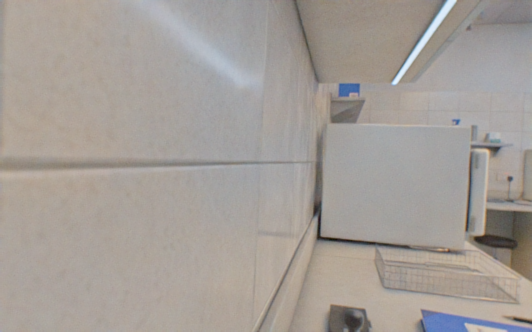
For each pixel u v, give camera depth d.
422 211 1.159
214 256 0.251
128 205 0.145
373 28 0.658
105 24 0.125
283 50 0.486
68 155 0.111
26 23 0.094
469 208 1.139
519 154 3.315
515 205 2.790
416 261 1.031
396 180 1.175
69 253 0.114
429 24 0.612
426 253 1.130
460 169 1.132
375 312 0.664
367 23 0.636
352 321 0.457
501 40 3.332
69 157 0.112
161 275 0.175
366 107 3.613
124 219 0.142
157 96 0.163
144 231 0.158
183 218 0.197
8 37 0.089
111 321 0.137
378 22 0.629
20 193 0.095
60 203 0.109
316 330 0.583
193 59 0.199
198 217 0.219
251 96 0.330
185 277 0.204
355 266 0.952
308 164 0.970
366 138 1.194
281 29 0.462
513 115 3.321
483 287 0.833
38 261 0.102
